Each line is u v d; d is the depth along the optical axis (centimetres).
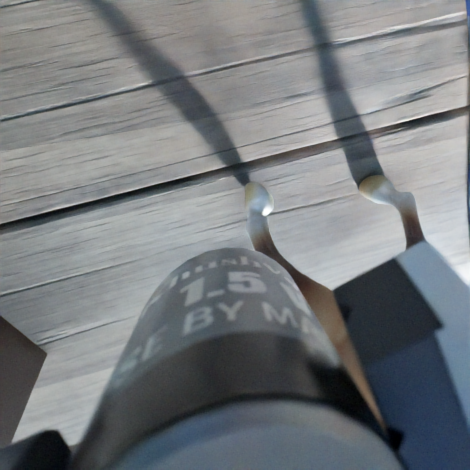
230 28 13.1
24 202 14.3
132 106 13.5
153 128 14.0
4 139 13.1
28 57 12.2
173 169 14.9
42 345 17.4
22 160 13.6
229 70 13.7
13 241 14.9
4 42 11.9
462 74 15.7
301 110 14.9
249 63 13.7
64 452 5.1
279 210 16.8
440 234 19.5
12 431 15.0
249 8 12.9
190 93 13.8
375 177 16.7
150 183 15.0
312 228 17.6
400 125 16.4
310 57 14.1
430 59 15.1
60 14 11.9
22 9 11.6
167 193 15.3
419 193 18.0
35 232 14.9
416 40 14.6
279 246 17.7
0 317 16.2
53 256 15.5
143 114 13.7
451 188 18.2
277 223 17.1
